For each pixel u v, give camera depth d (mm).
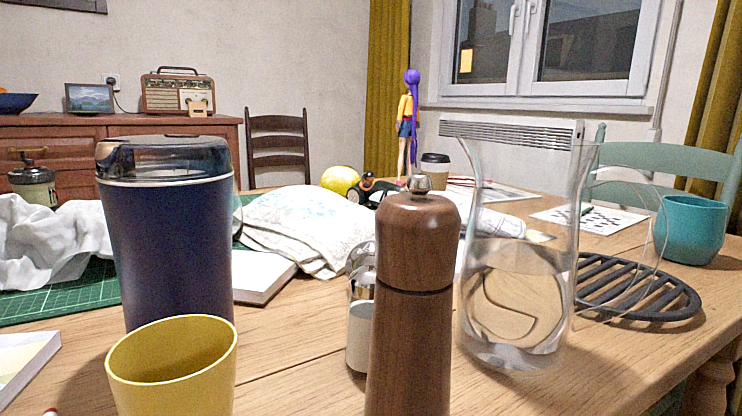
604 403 303
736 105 1132
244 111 2300
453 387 315
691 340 389
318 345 365
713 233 553
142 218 285
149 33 2010
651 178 1454
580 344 378
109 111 1856
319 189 621
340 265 512
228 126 1852
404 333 215
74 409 283
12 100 1517
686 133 1220
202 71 2176
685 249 569
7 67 1756
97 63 1923
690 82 1328
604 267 518
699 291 496
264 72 2355
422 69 2434
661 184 1429
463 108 2186
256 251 578
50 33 1809
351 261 448
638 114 1436
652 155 1147
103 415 278
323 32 2498
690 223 560
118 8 1922
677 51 1350
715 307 456
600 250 630
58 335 347
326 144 2672
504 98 2044
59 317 399
